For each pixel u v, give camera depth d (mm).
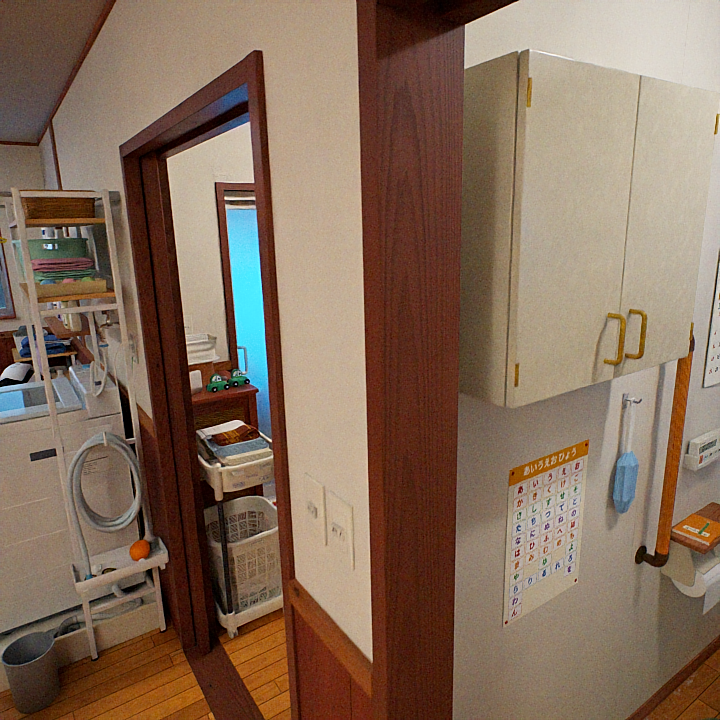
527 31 1006
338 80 728
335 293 820
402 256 708
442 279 755
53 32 1902
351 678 964
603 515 1490
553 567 1392
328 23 727
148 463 2293
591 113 890
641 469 1563
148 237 1939
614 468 1477
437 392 789
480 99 871
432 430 798
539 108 820
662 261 1097
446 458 826
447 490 841
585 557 1478
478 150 891
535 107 815
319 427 934
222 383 2640
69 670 2170
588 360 1016
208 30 1068
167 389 2016
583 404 1336
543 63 808
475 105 882
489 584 1256
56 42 2001
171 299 1886
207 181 2813
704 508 1846
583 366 1010
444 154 716
